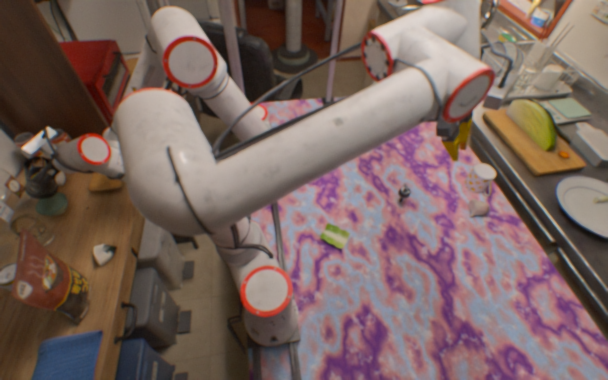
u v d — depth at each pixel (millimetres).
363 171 1234
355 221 1084
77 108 1106
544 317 890
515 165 1231
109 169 816
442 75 386
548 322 882
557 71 1474
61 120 1133
